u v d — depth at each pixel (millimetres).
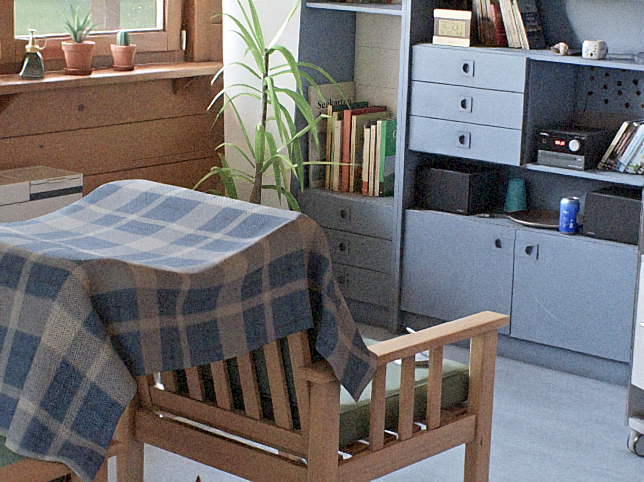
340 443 3600
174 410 3881
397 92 6042
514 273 5421
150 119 5815
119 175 5736
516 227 5415
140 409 3912
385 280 5789
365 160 5894
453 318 5616
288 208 5881
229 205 3470
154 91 5808
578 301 5273
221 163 6161
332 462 3499
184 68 5711
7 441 2848
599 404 5037
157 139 5861
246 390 3626
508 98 5332
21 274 2945
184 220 3445
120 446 2932
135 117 5752
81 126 5551
